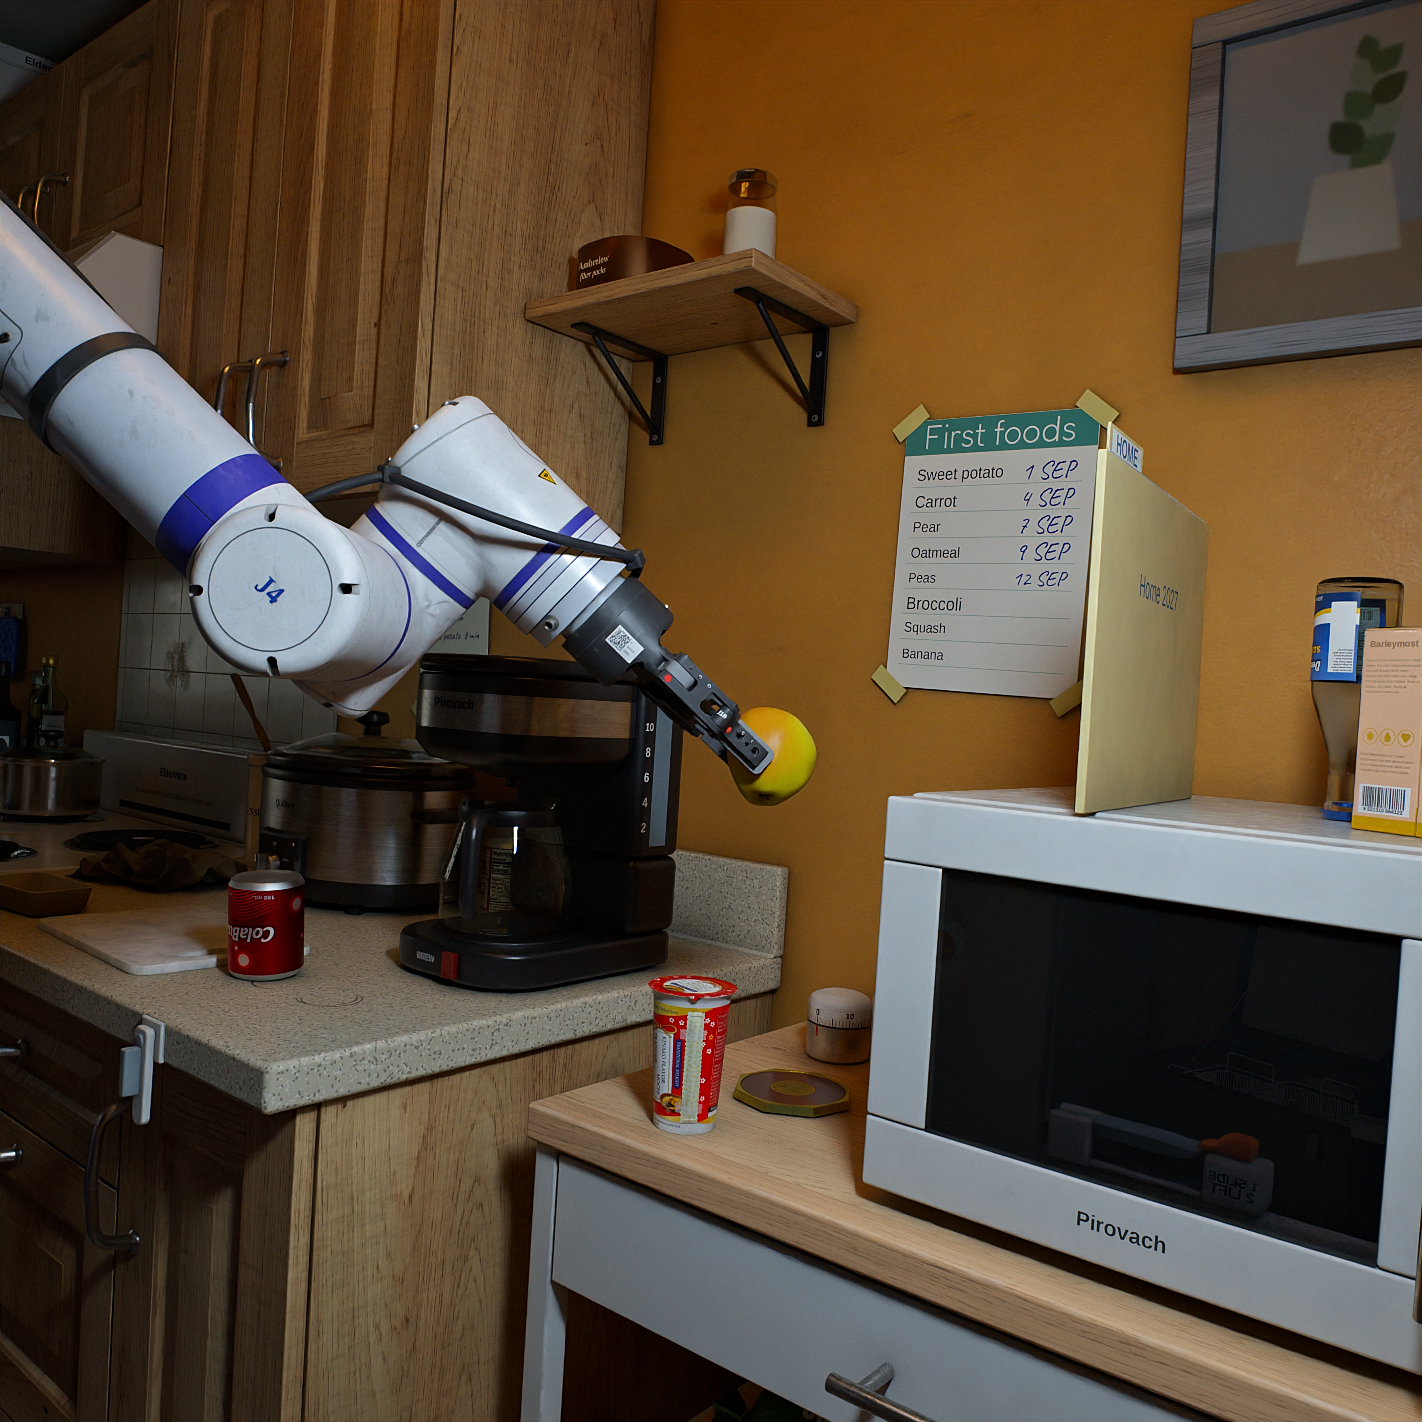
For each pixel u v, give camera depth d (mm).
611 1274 909
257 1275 909
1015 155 1195
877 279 1293
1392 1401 595
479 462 818
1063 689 1140
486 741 1091
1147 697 830
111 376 696
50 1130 1151
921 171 1263
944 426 1231
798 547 1348
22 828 1956
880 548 1280
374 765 1402
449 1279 1002
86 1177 998
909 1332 747
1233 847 661
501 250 1342
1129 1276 720
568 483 1443
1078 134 1153
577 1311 1126
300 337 1408
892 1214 791
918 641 1241
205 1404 956
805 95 1363
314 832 1410
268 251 1462
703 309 1295
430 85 1267
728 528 1413
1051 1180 720
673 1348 1242
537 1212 963
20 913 1294
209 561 668
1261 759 1030
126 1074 930
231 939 1079
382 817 1401
